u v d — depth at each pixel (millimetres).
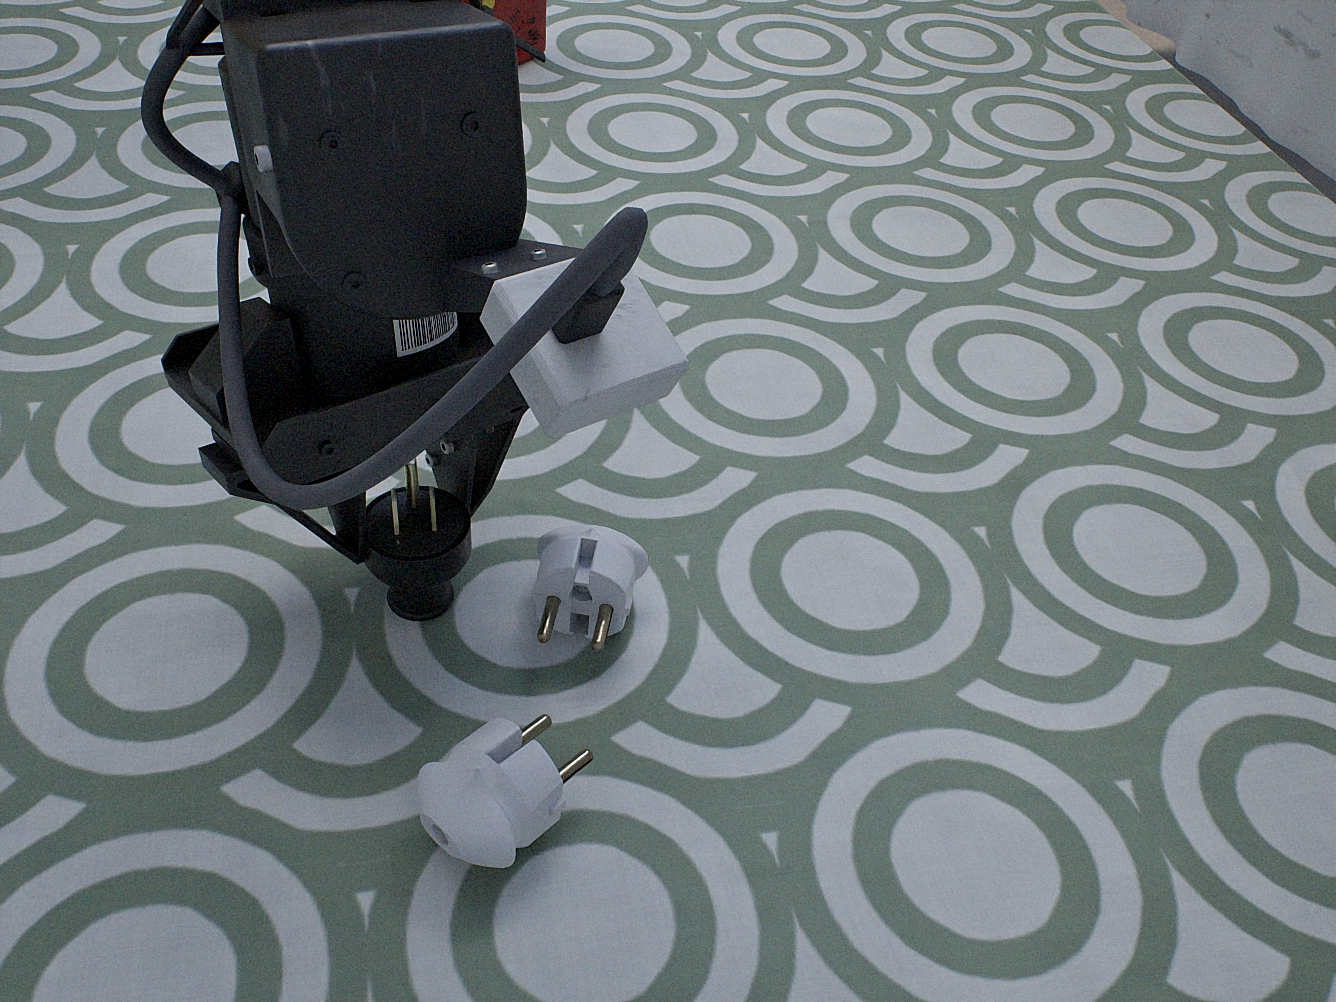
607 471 521
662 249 654
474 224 312
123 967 350
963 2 953
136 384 539
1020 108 819
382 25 292
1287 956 380
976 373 594
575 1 894
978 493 529
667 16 887
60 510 479
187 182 667
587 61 820
